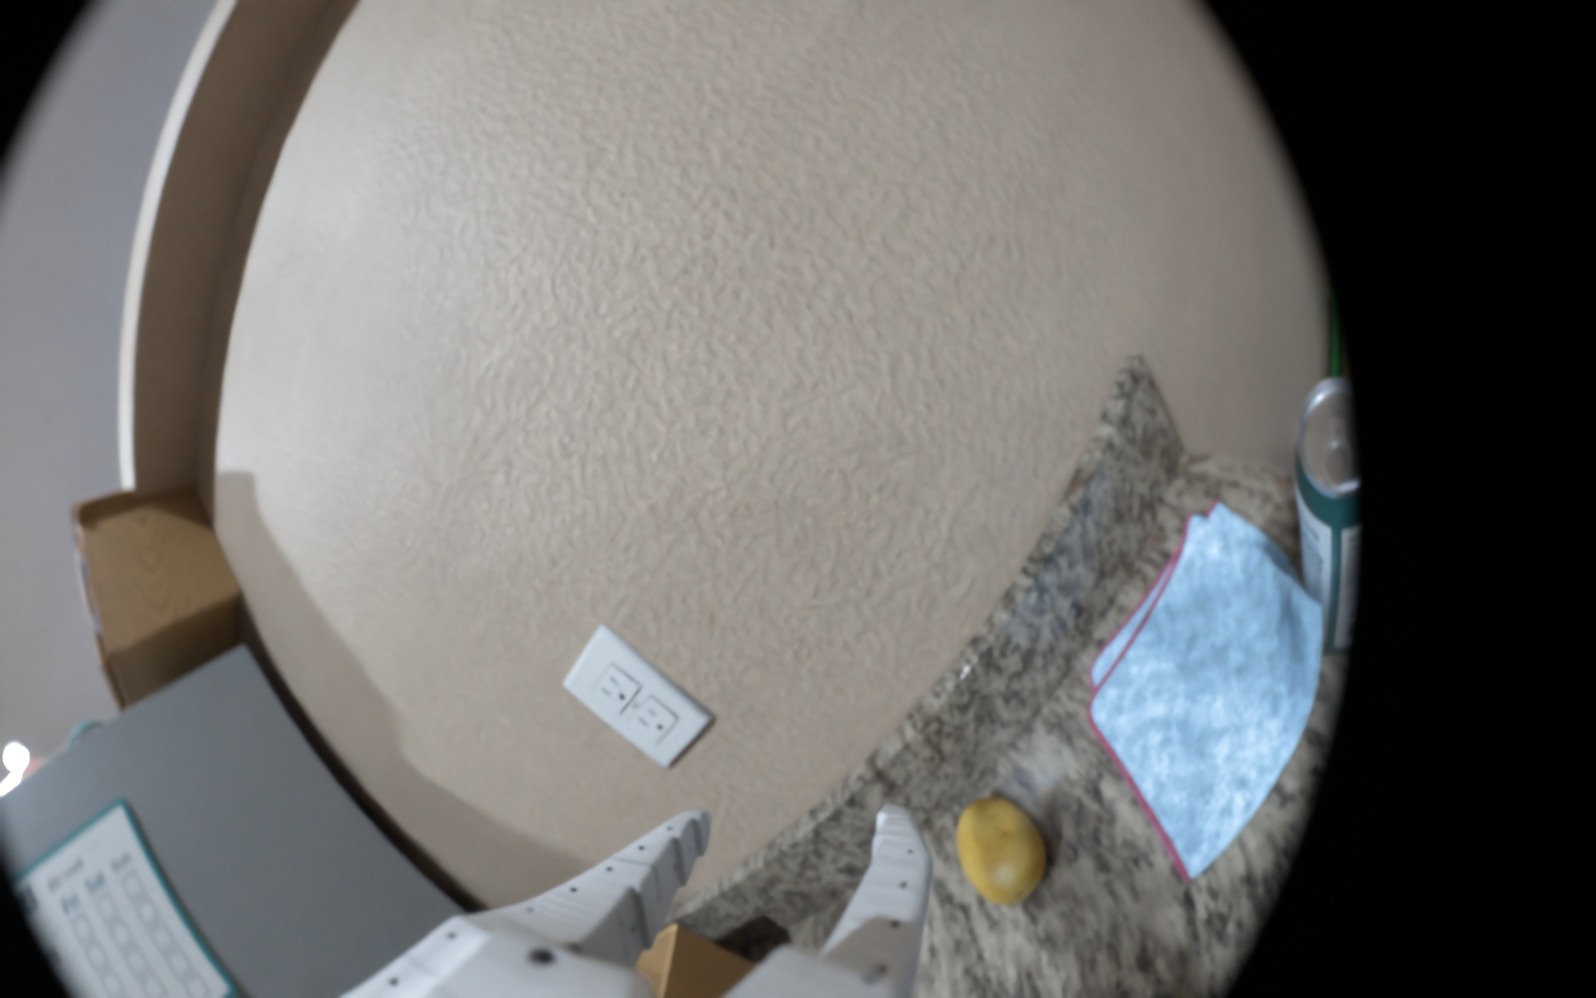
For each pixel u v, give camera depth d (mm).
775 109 210
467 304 293
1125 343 161
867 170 204
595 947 50
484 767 390
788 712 289
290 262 344
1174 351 138
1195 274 106
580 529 303
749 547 274
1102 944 61
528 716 355
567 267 268
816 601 269
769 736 297
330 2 260
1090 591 188
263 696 450
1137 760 102
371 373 331
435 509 337
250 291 378
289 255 343
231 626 521
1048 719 202
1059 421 196
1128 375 155
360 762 480
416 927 374
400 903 387
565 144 249
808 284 232
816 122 205
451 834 447
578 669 322
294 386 370
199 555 466
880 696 268
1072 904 98
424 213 287
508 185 266
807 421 249
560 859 394
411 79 263
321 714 490
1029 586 205
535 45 234
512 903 453
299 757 435
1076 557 189
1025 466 211
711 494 274
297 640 466
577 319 274
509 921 51
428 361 312
